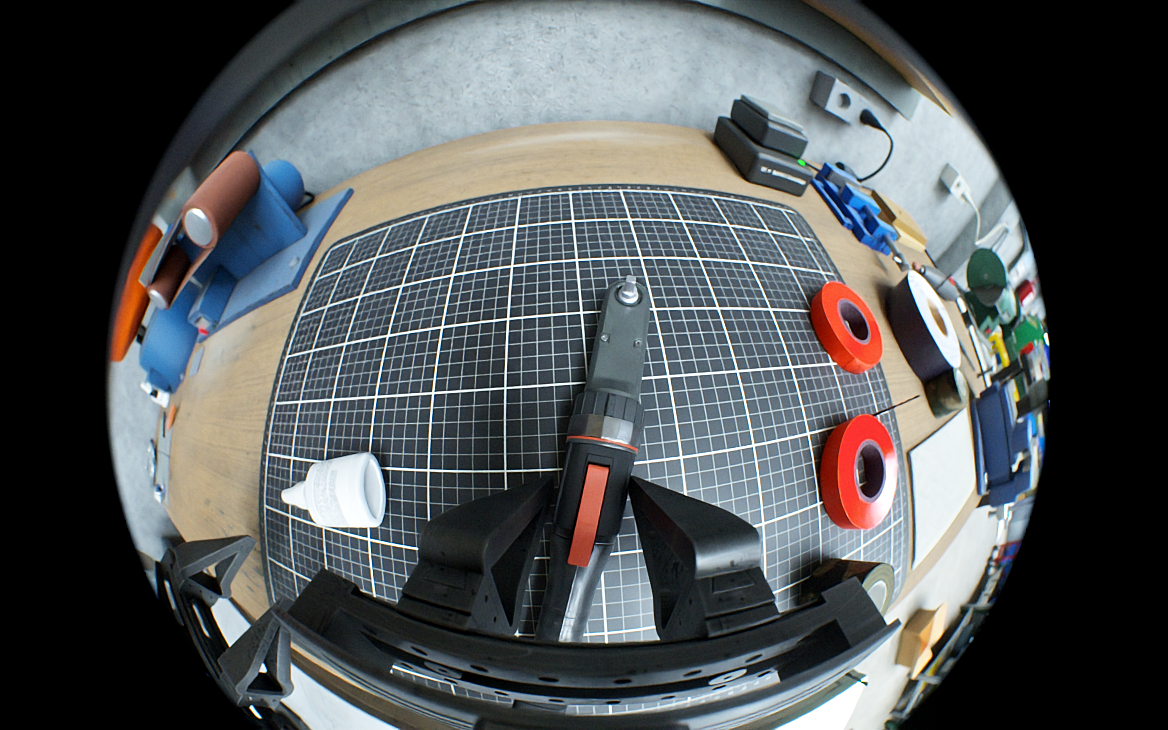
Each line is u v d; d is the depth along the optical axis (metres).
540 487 0.114
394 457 0.163
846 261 0.230
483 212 0.247
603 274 0.210
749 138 0.248
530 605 0.130
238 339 0.223
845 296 0.181
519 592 0.085
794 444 0.158
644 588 0.132
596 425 0.131
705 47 0.204
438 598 0.051
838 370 0.176
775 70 0.203
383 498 0.143
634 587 0.133
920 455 0.137
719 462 0.157
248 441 0.168
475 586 0.056
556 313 0.198
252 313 0.238
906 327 0.170
